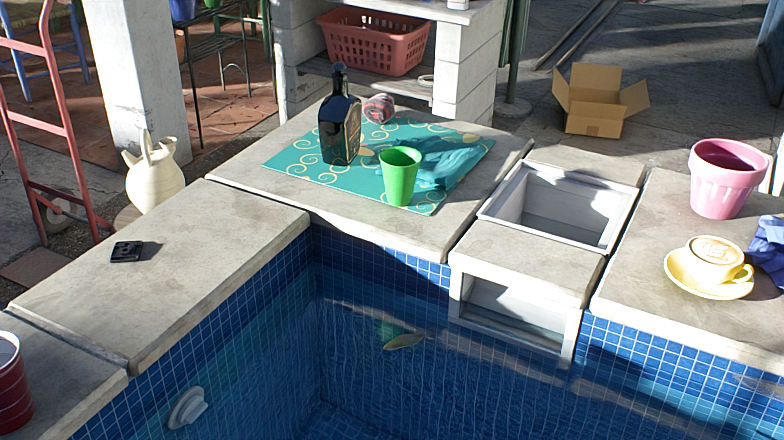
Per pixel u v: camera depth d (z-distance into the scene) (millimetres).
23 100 3966
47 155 3445
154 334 1120
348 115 1500
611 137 3697
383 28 3563
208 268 1264
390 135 1703
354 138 1563
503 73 4426
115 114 3162
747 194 1382
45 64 4413
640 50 4813
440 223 1397
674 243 1354
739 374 1172
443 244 1338
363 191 1486
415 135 1705
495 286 1413
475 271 1307
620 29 5171
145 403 1153
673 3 5735
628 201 1504
